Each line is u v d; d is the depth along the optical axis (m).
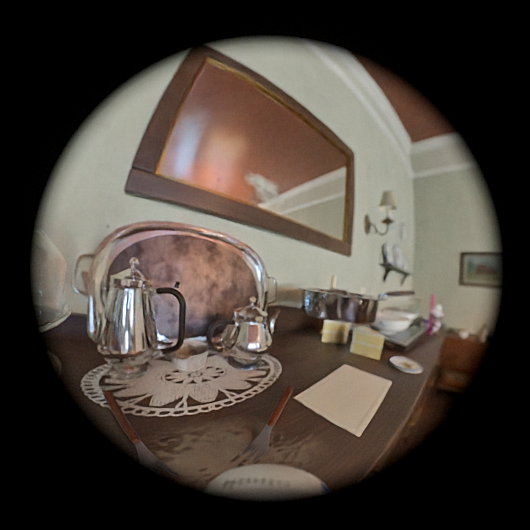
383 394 0.310
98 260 0.355
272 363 0.439
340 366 0.452
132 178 0.392
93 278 0.343
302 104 0.741
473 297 1.445
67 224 0.329
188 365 0.336
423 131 1.736
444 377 1.414
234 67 0.520
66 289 0.334
